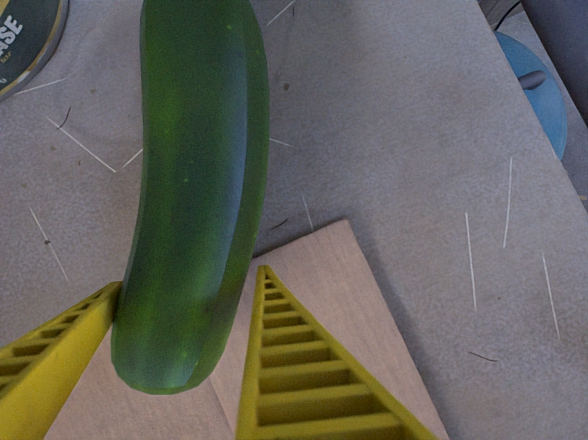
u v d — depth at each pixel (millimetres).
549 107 702
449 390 192
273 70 206
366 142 202
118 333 156
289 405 89
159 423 188
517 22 1123
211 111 159
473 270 197
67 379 128
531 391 192
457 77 205
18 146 204
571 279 196
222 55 160
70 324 139
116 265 199
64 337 130
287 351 108
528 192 199
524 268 196
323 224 199
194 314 154
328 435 79
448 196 200
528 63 708
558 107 716
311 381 99
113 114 205
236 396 189
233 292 164
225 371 190
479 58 205
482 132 202
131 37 208
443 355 193
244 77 163
